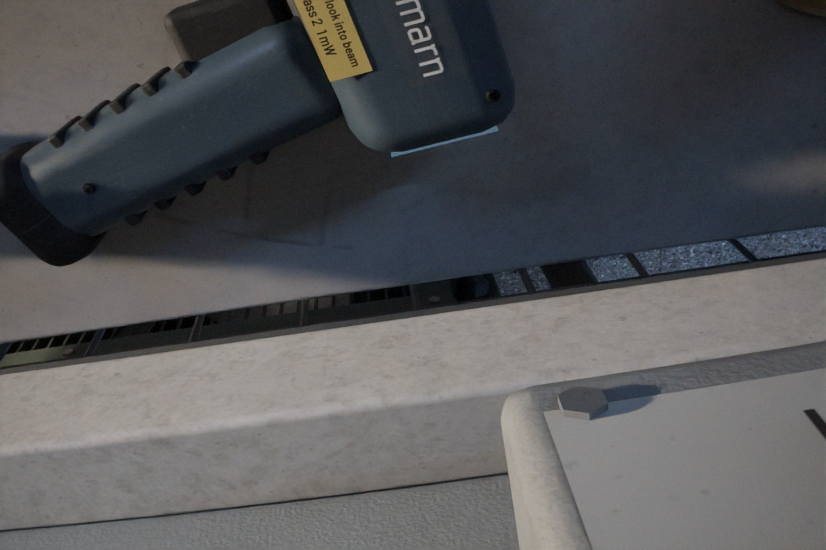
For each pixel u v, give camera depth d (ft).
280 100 0.673
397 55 0.632
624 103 0.808
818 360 0.331
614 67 0.783
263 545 0.608
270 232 0.882
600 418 0.319
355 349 0.649
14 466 0.602
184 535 0.629
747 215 0.901
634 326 0.618
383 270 0.922
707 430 0.303
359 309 1.797
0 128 0.784
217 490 0.629
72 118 0.783
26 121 0.781
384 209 0.872
